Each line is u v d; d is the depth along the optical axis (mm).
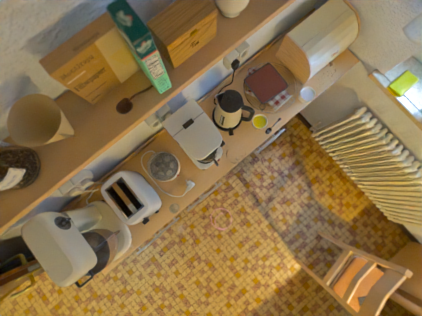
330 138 1618
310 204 1920
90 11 382
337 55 1092
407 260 1741
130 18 313
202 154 758
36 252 689
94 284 1858
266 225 1902
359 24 993
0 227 452
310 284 1841
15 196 460
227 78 1088
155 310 1828
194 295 1839
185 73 489
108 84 460
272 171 1958
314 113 1781
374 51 1049
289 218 1907
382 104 1211
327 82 1111
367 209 1910
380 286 1069
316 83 1111
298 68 1044
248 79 1071
